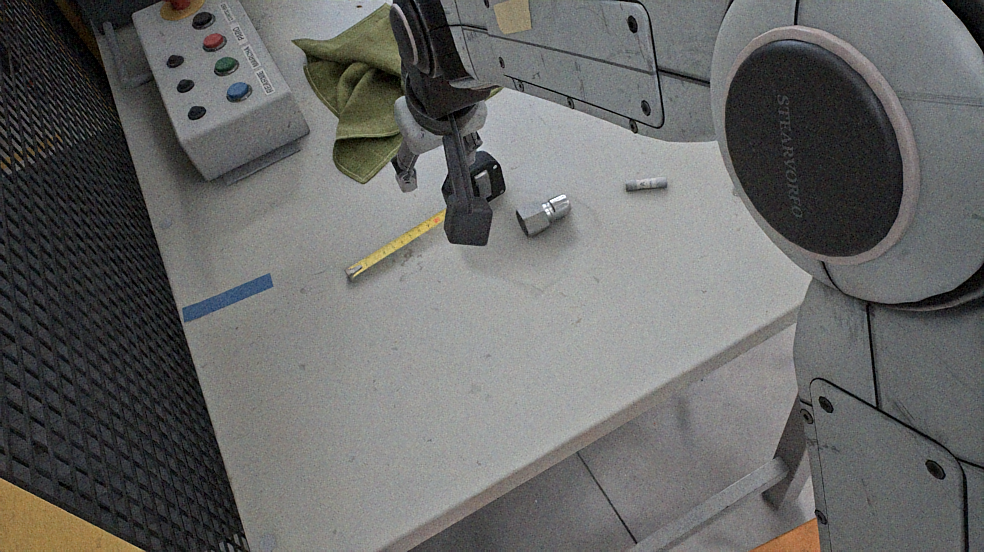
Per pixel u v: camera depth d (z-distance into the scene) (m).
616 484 1.339
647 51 0.177
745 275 0.618
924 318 0.129
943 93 0.097
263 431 0.612
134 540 0.466
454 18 0.286
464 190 0.428
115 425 1.605
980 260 0.107
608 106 0.207
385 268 0.692
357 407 0.609
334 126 0.827
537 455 0.557
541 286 0.648
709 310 0.604
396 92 0.833
